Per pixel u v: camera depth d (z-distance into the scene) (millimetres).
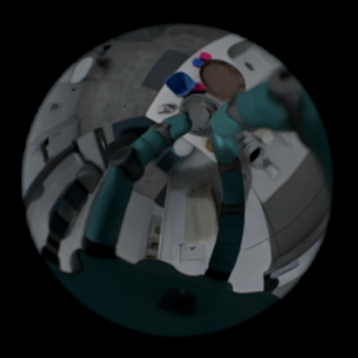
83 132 904
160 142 67
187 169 933
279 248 89
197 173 717
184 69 148
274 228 139
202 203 374
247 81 129
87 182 297
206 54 77
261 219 195
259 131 215
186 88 199
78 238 638
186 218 427
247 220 241
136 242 1185
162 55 330
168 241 600
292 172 131
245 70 127
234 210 64
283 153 173
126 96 703
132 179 61
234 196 65
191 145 897
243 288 86
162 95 221
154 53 288
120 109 812
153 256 1274
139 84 618
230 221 60
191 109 254
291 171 135
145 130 782
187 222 402
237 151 64
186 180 835
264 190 225
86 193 283
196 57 103
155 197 1925
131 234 1225
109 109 776
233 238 51
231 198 66
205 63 112
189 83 155
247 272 124
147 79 577
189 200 456
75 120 623
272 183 202
